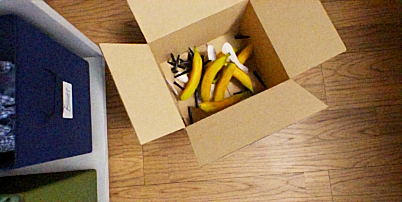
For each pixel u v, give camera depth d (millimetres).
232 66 596
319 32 472
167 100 523
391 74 707
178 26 546
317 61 487
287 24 513
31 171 589
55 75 421
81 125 546
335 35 454
